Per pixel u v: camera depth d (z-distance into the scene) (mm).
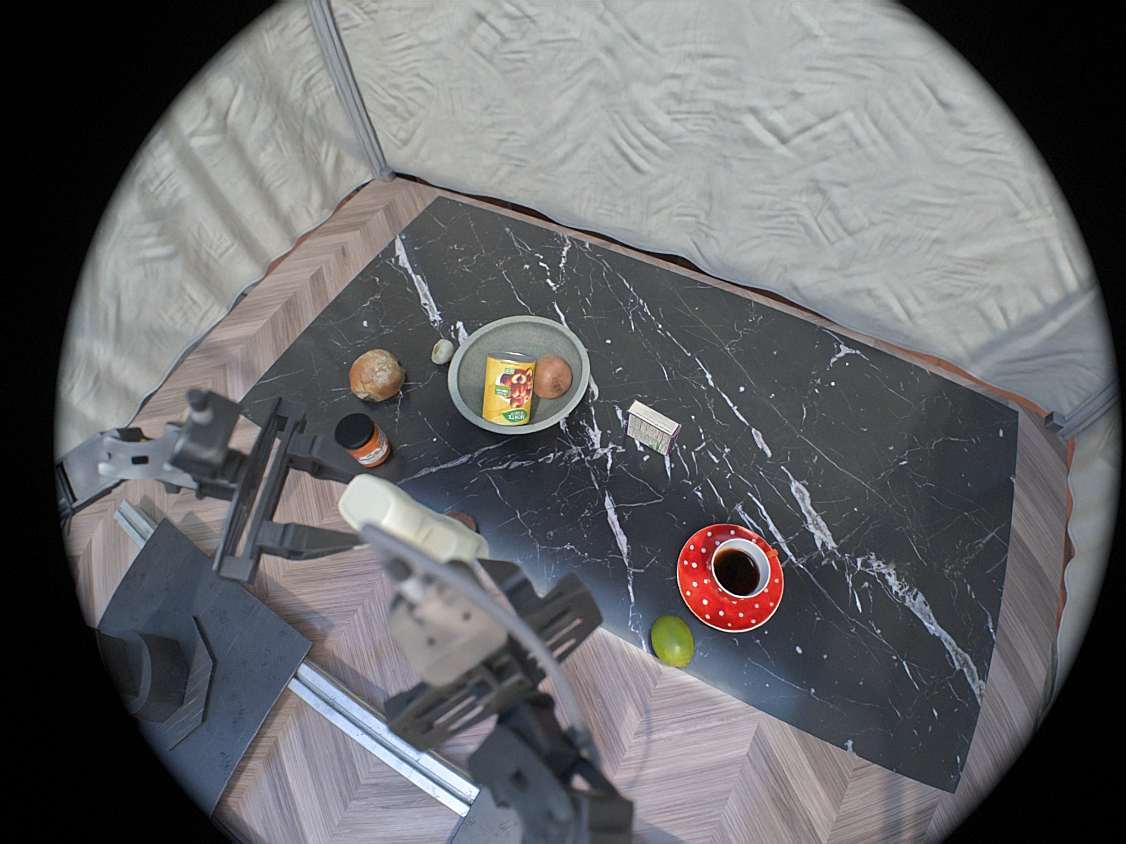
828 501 735
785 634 646
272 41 771
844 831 525
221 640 610
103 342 733
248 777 563
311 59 867
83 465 281
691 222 912
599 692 620
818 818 536
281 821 538
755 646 640
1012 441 773
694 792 560
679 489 751
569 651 315
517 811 205
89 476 284
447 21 762
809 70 583
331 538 354
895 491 738
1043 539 688
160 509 754
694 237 935
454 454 790
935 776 544
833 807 540
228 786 554
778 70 601
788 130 667
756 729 591
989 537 695
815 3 505
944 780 539
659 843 533
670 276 968
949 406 810
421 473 775
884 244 726
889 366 853
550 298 947
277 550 338
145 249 746
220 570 305
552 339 831
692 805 552
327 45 850
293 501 758
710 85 678
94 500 311
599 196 954
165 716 539
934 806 525
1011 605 644
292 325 939
